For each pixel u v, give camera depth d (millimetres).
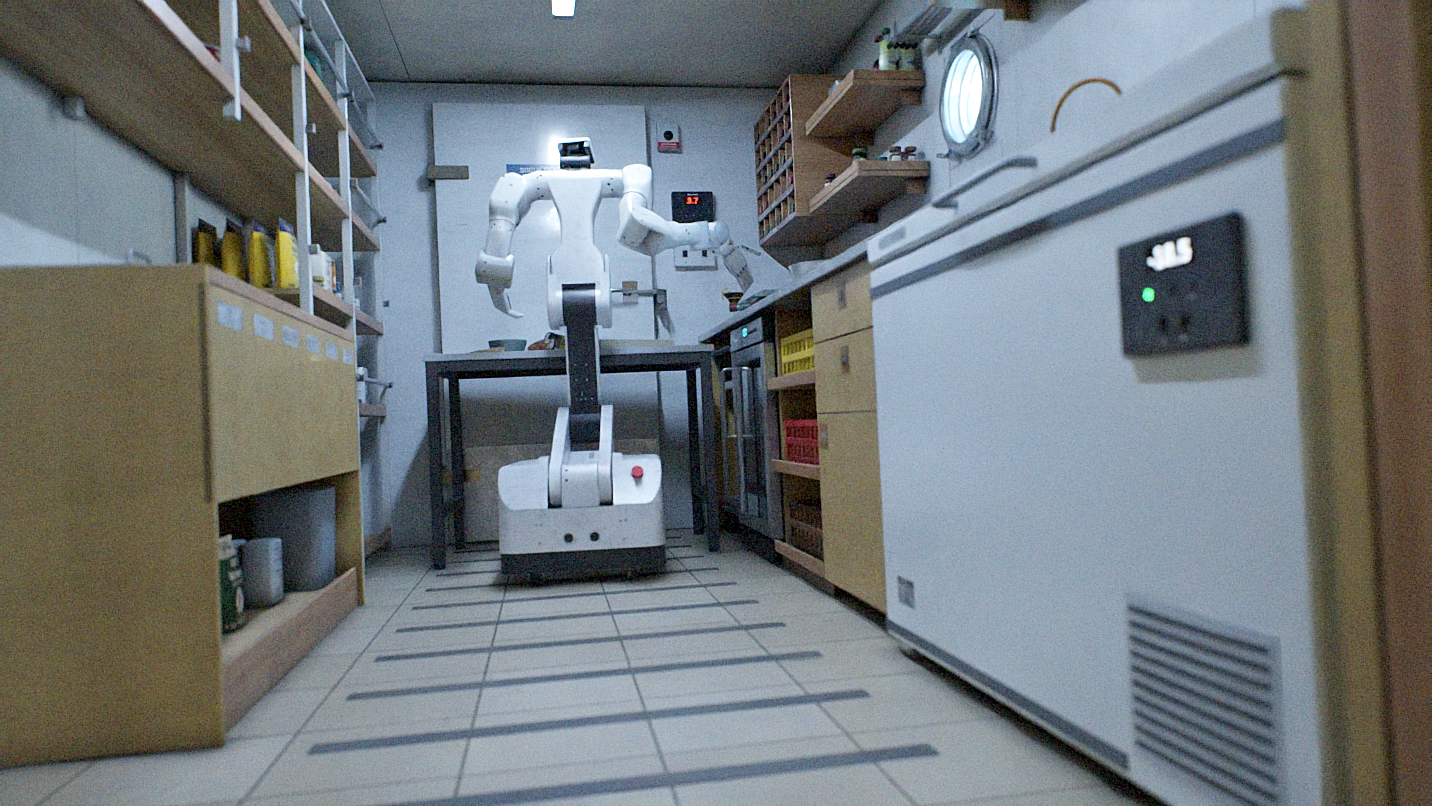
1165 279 1050
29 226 1962
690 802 1259
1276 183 905
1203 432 1020
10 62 1917
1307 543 887
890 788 1275
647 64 4161
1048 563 1350
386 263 4181
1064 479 1299
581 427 3360
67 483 1544
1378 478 661
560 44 3897
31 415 1538
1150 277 1076
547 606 2658
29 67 1950
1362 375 677
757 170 4424
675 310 4402
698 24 3762
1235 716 988
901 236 1833
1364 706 686
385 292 4176
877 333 2000
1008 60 2696
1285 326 902
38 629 1531
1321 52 700
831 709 1624
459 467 4000
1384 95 644
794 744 1461
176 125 2351
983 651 1567
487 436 4157
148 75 2022
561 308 3303
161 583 1565
